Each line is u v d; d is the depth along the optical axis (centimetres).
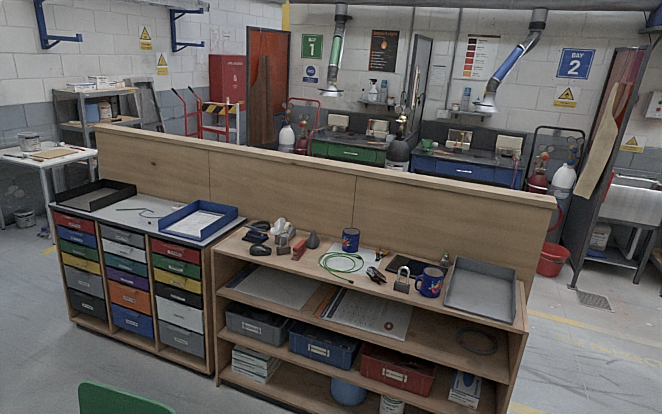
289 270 183.3
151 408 121.1
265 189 223.1
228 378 221.0
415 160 395.3
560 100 389.7
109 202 237.5
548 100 393.7
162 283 226.3
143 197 253.1
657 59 354.6
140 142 246.9
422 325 189.1
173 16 537.2
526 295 186.8
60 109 422.4
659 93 354.2
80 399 128.3
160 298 222.9
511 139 405.6
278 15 793.5
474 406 177.4
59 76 415.2
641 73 288.4
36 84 395.8
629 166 385.6
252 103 417.6
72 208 230.0
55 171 429.8
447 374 196.5
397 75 439.6
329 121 472.2
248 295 203.3
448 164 384.5
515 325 153.8
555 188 375.5
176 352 238.6
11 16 366.0
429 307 162.7
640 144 376.7
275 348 206.4
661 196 336.0
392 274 183.8
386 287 173.4
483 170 374.2
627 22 354.6
